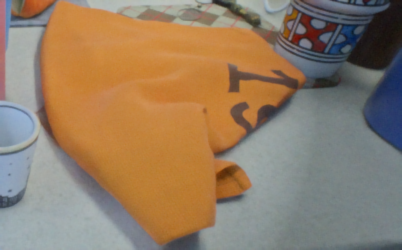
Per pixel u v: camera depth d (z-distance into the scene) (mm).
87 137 319
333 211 297
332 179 322
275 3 601
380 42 443
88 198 297
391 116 354
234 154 340
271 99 370
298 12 413
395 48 445
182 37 481
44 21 512
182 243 270
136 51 429
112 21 505
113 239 270
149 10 554
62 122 341
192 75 389
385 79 367
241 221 286
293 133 365
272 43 493
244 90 379
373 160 342
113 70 413
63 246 265
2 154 244
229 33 498
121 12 545
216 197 295
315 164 335
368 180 323
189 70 391
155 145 299
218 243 271
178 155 289
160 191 275
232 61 429
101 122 331
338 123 380
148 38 447
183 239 273
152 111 332
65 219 281
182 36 485
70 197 297
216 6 574
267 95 372
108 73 411
